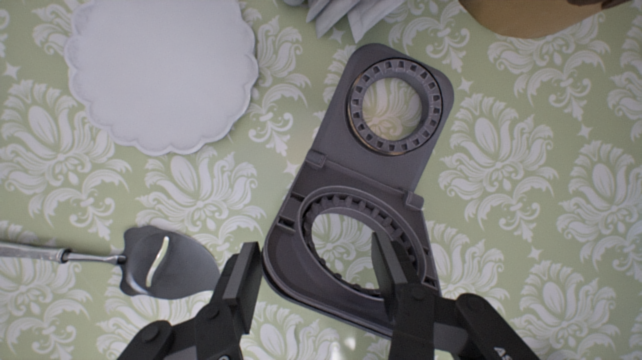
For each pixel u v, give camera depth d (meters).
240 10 0.207
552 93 0.237
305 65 0.226
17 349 0.233
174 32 0.209
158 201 0.229
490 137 0.237
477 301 0.092
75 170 0.224
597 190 0.245
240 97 0.214
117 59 0.209
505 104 0.236
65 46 0.203
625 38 0.236
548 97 0.237
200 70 0.212
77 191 0.225
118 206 0.228
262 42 0.223
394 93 0.231
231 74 0.214
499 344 0.080
